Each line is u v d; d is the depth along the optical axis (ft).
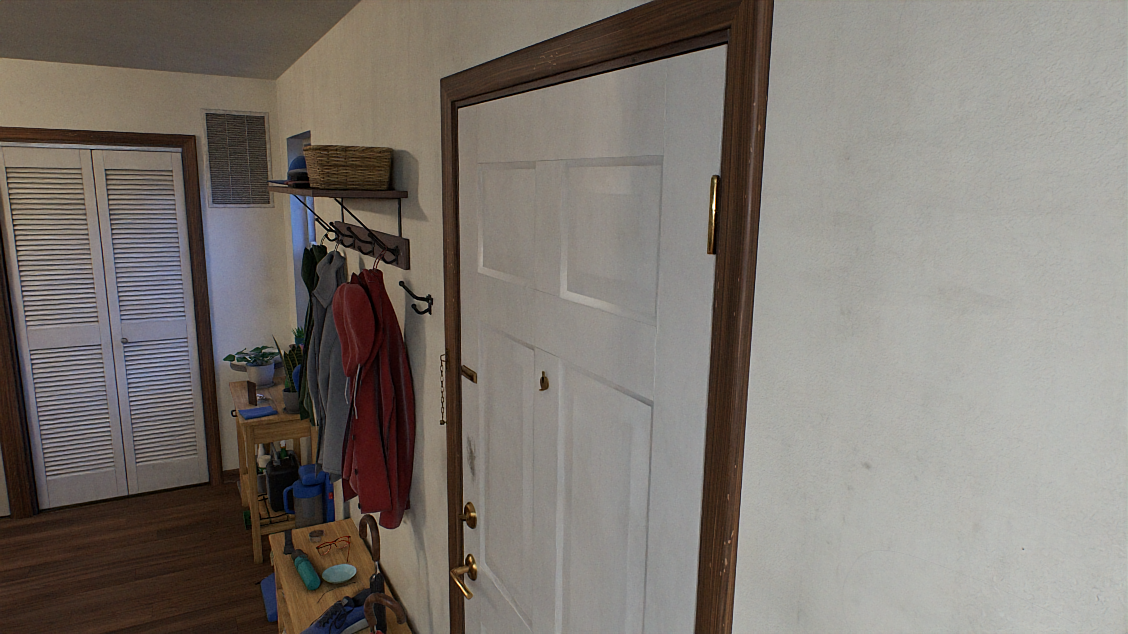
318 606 7.768
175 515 13.011
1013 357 1.871
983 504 1.974
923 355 2.099
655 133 3.167
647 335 3.344
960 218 1.968
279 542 9.123
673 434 3.224
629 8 3.266
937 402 2.072
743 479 2.834
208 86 13.081
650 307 3.344
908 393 2.153
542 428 4.429
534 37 4.114
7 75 11.660
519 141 4.398
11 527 12.459
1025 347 1.842
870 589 2.333
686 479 3.165
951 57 1.955
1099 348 1.693
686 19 2.851
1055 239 1.759
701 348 3.001
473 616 5.870
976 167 1.918
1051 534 1.822
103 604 10.265
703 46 2.844
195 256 13.428
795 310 2.524
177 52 10.797
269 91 13.589
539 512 4.566
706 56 2.831
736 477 2.823
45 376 12.721
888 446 2.230
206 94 13.088
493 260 4.951
